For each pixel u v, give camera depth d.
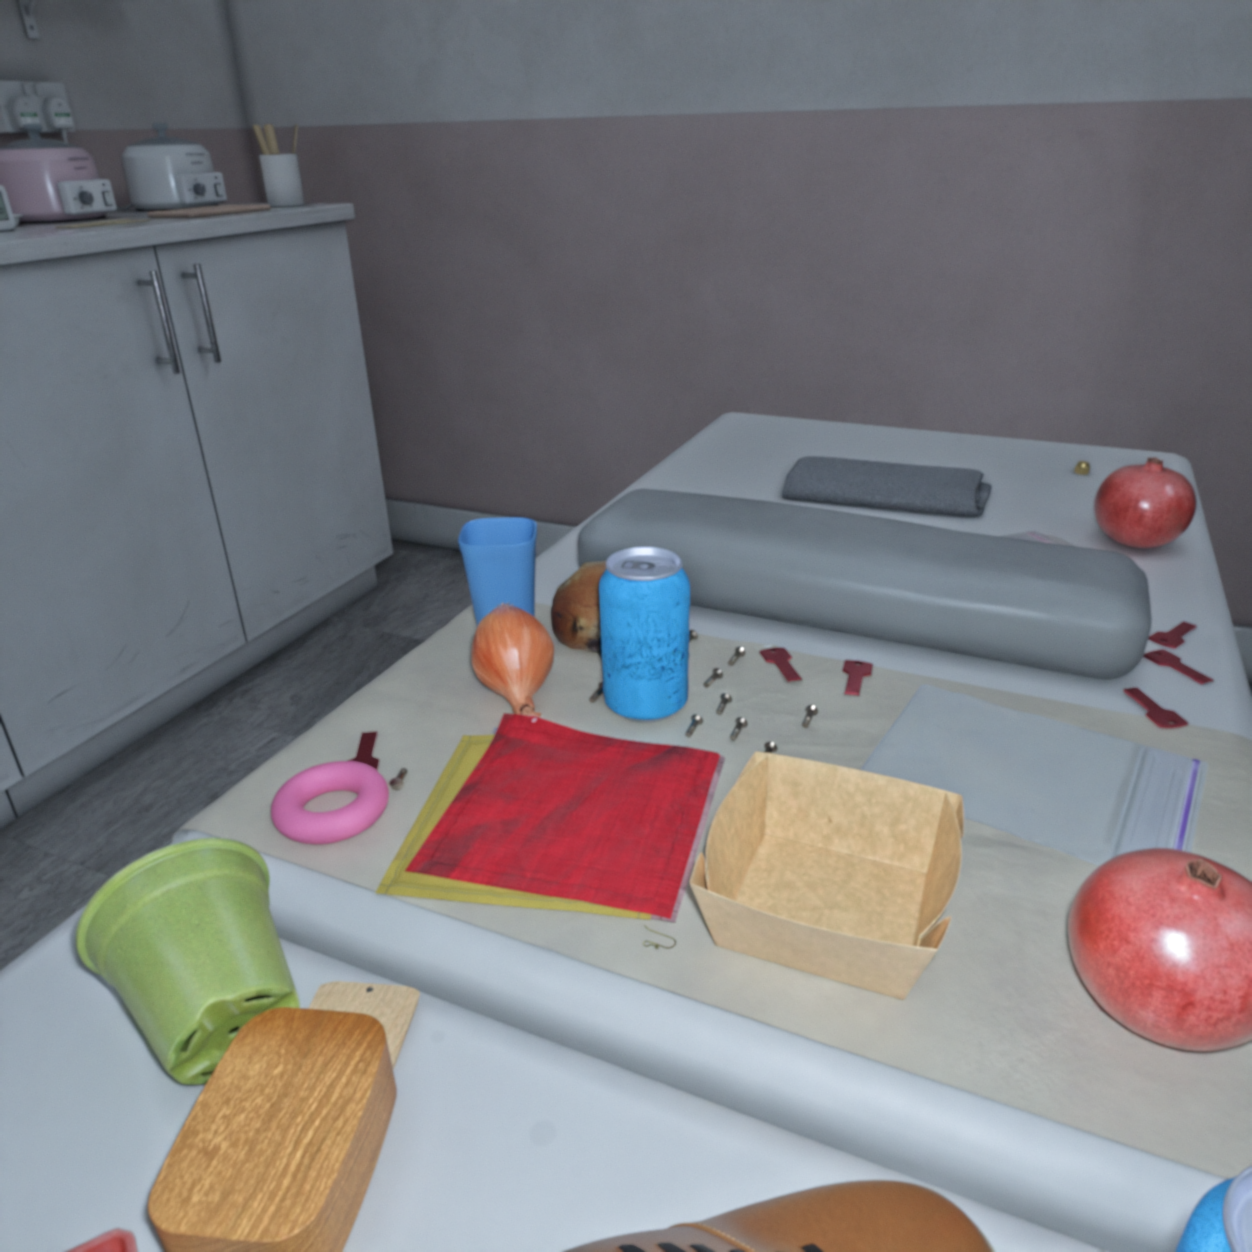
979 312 1.836
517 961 0.517
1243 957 0.410
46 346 1.451
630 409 2.232
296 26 2.161
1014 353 1.842
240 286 1.771
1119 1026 0.465
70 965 0.516
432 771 0.666
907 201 1.804
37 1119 0.434
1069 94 1.631
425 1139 0.422
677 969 0.503
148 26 2.043
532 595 0.811
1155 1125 0.419
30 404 1.444
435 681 0.772
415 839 0.598
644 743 0.683
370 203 2.279
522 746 0.680
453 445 2.487
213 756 1.763
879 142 1.780
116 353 1.562
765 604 0.837
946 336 1.879
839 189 1.844
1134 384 1.780
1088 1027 0.466
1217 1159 0.405
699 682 0.766
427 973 0.534
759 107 1.839
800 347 2.006
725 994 0.488
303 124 2.261
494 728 0.708
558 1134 0.423
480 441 2.446
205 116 2.212
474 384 2.379
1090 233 1.705
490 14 1.972
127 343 1.577
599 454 2.319
